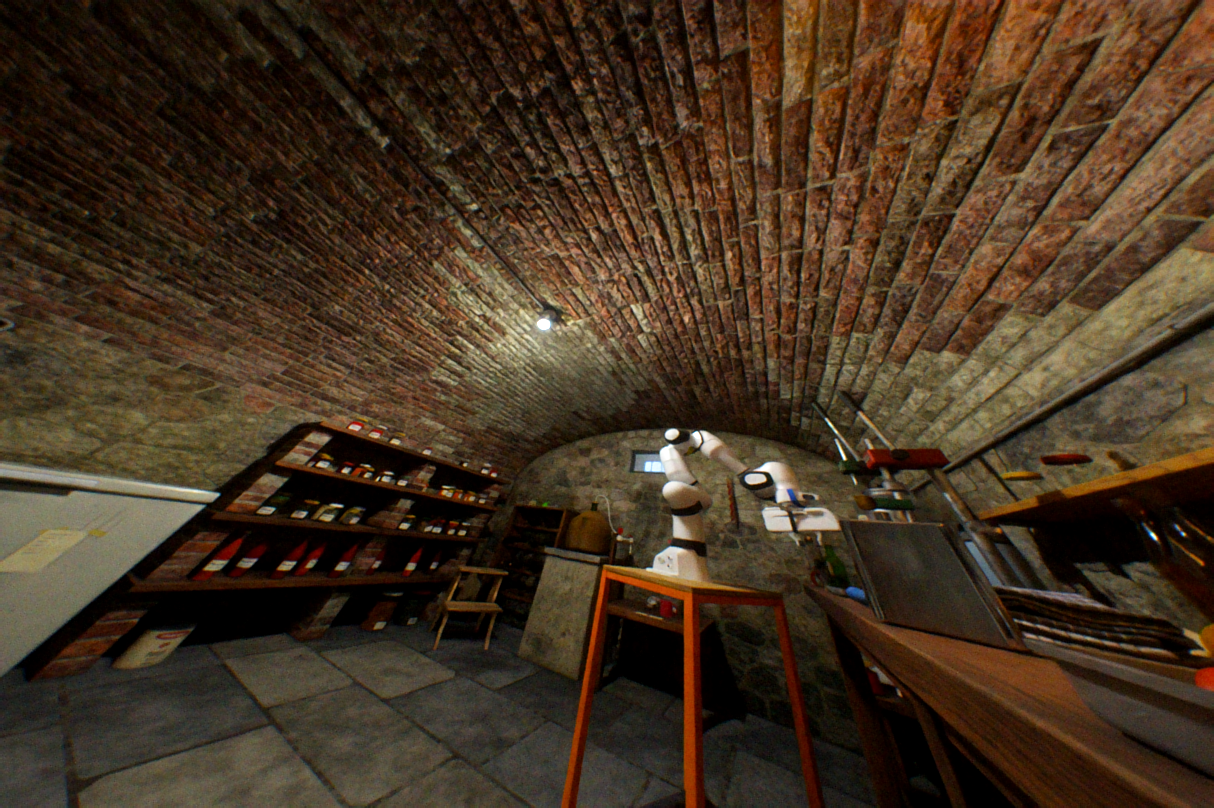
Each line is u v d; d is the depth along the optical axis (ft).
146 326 4.924
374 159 3.824
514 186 3.840
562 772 3.281
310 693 3.939
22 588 2.989
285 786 2.642
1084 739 0.332
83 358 4.448
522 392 8.958
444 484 9.161
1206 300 1.605
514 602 8.282
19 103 3.333
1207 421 1.684
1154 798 0.253
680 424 10.120
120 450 4.577
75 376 4.372
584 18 2.374
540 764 3.345
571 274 5.007
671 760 3.739
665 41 2.321
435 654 5.596
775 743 4.450
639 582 2.686
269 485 5.296
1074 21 1.479
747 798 3.322
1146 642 0.952
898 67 1.926
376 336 6.574
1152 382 1.880
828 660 5.296
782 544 6.813
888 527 1.225
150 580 4.132
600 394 8.980
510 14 2.475
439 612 6.794
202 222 4.455
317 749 3.080
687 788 1.645
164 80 3.262
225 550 4.690
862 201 2.654
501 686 4.844
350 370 6.949
